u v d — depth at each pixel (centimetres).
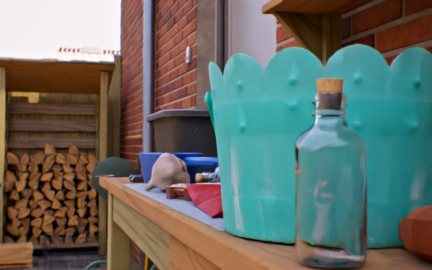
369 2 138.5
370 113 37.4
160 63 390.6
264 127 39.5
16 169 564.4
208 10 300.3
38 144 566.8
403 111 37.8
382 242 37.8
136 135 464.2
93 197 534.5
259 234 40.2
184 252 61.8
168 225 59.3
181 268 63.1
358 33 143.2
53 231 539.3
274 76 39.0
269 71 39.2
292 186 38.6
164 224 61.3
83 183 529.6
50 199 521.4
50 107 570.9
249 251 36.8
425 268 31.8
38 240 536.2
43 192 566.8
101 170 457.1
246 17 268.0
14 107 561.6
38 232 518.8
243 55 40.3
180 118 105.5
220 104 43.1
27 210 515.6
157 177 83.4
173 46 350.5
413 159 38.3
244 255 36.7
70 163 574.7
